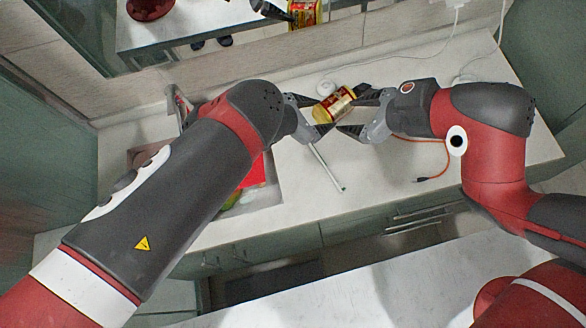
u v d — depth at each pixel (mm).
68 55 821
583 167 1417
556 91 935
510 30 1051
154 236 292
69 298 250
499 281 835
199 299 1582
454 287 850
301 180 949
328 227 1097
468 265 866
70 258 264
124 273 271
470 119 476
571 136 1029
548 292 501
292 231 1025
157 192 307
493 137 462
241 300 1656
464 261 870
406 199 982
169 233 302
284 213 919
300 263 1697
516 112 443
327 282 889
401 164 934
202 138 352
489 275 851
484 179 484
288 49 976
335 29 947
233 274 1714
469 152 493
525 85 1048
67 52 812
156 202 302
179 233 310
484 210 485
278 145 999
